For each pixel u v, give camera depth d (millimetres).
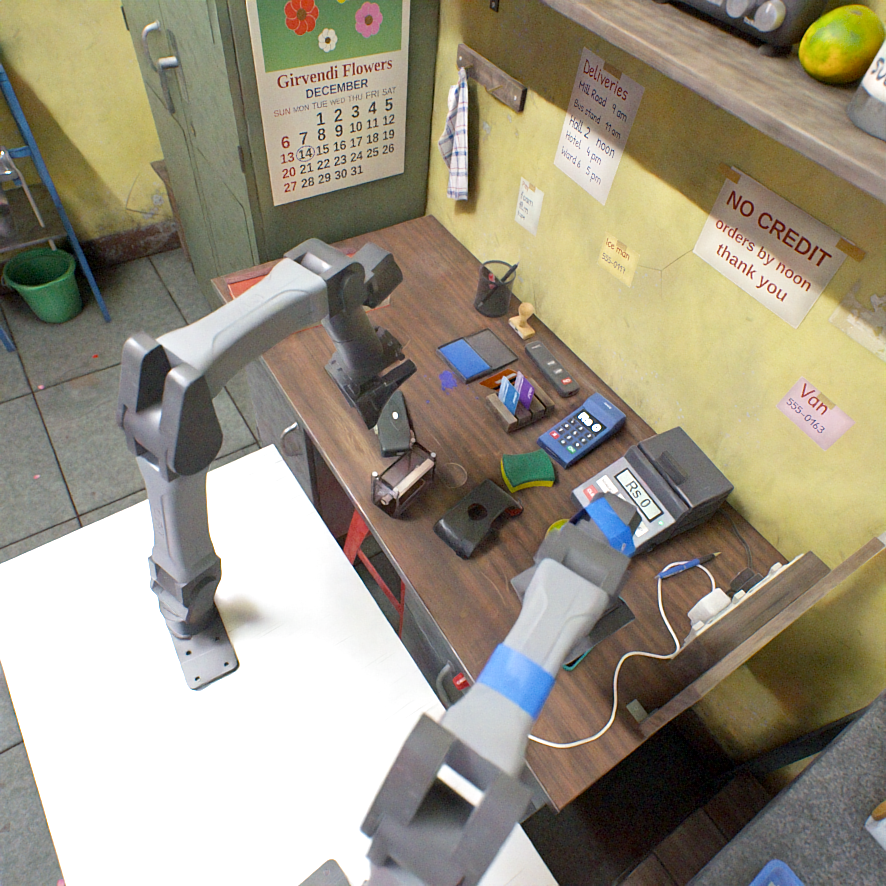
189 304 2484
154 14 1445
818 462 1000
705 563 1104
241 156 1311
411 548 1071
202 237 1962
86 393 2170
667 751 1629
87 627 903
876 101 608
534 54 1164
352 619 945
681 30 752
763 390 1033
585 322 1339
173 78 1525
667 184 1033
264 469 1093
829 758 885
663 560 1100
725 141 921
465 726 447
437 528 1064
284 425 1519
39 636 890
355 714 864
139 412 647
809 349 938
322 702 870
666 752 1627
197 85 1381
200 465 671
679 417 1217
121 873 736
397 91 1405
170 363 641
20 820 1419
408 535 1085
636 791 1566
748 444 1102
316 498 1591
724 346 1064
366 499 1122
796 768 1329
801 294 913
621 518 643
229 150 1371
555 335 1431
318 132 1368
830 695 1170
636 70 999
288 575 978
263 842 766
